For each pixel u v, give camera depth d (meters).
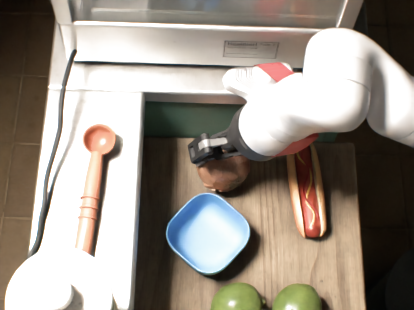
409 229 1.842
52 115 0.963
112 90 0.982
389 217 1.854
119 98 0.976
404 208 1.865
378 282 1.654
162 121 1.070
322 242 1.049
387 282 1.479
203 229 1.046
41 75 1.992
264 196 1.075
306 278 1.027
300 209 1.035
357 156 1.920
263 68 0.898
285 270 1.031
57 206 0.912
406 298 1.467
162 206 1.064
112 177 0.930
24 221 1.824
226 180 1.024
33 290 0.721
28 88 1.975
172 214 1.060
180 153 1.099
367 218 1.851
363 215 1.854
